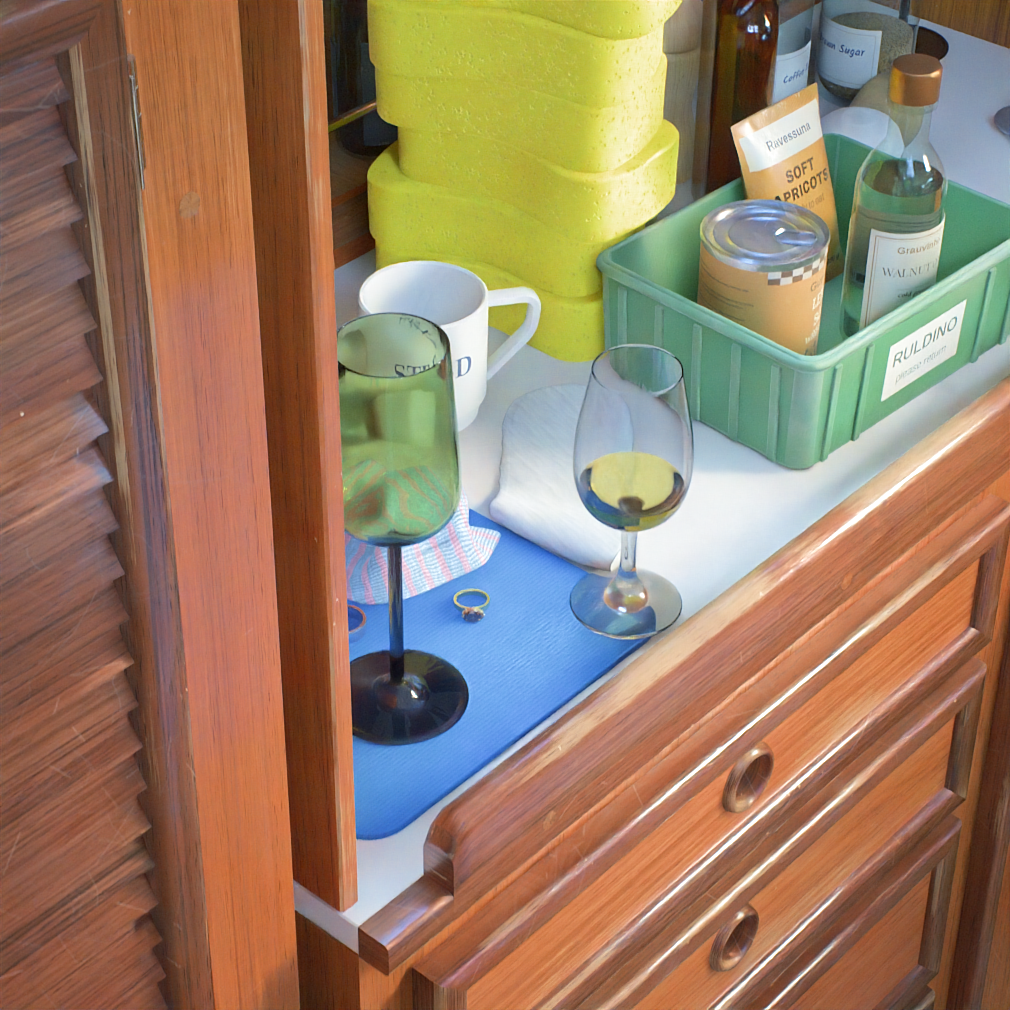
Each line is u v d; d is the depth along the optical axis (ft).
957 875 5.732
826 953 5.106
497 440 4.747
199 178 2.850
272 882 3.593
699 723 4.335
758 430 4.671
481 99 4.796
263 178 3.009
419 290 4.803
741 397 4.661
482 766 3.982
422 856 3.821
